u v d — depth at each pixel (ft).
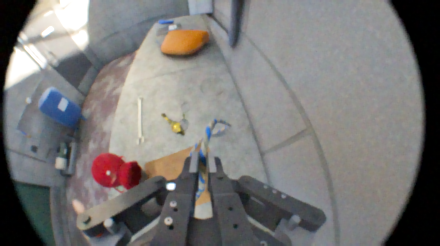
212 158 0.322
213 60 1.547
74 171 2.962
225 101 1.203
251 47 0.721
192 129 1.065
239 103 1.189
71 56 3.548
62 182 2.372
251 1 0.495
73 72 3.961
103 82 5.784
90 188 2.790
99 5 3.084
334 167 0.261
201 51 1.678
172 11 5.565
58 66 2.697
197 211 0.736
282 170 0.627
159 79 1.401
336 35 0.172
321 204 0.293
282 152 0.618
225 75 1.390
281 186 0.641
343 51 0.172
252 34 0.647
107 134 3.996
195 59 1.573
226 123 0.653
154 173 0.871
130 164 0.719
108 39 5.439
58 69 2.739
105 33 4.936
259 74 0.726
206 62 1.527
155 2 4.649
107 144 3.777
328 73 0.251
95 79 6.134
